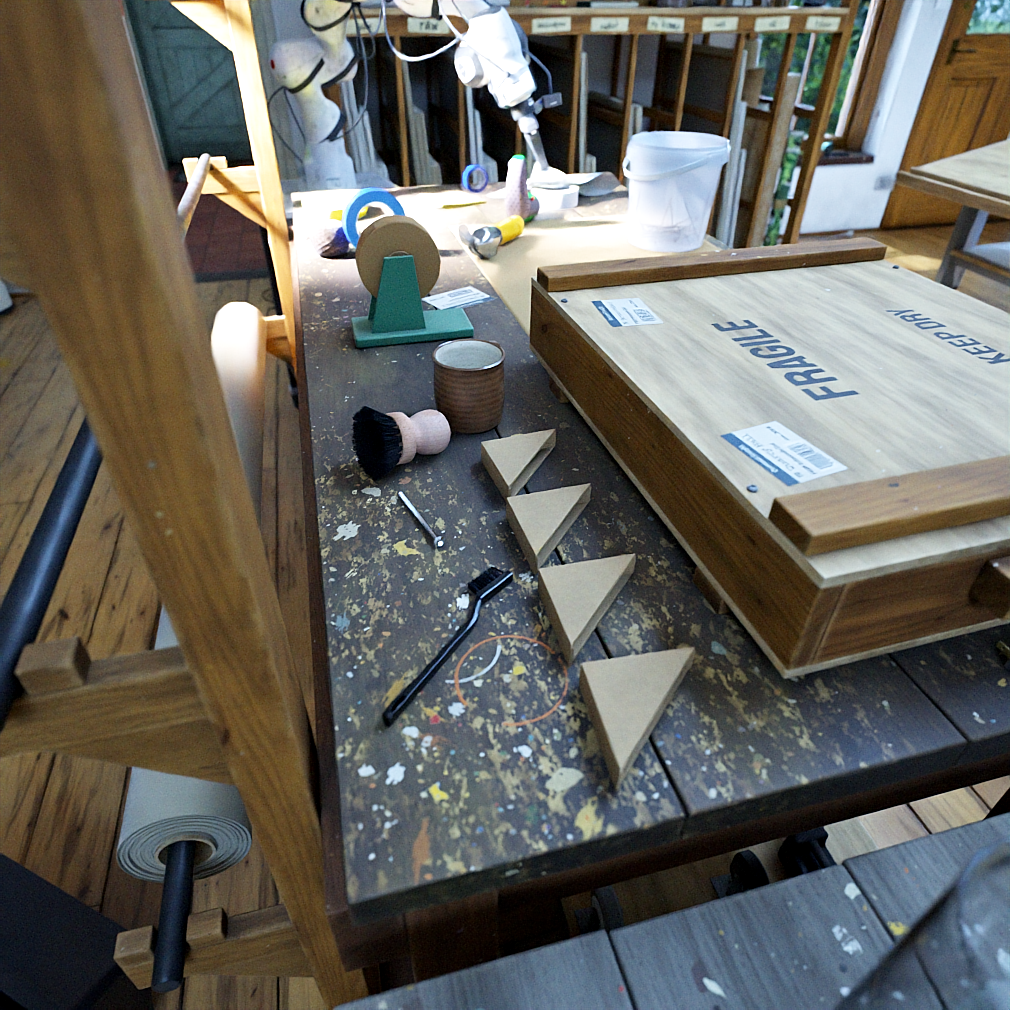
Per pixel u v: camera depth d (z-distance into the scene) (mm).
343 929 471
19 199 237
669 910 981
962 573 477
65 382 2817
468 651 539
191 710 436
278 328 1805
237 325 1602
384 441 691
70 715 413
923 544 461
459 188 1810
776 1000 422
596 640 549
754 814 457
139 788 685
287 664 457
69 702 407
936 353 705
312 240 1311
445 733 480
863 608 468
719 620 567
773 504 473
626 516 679
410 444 714
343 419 830
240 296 3614
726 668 527
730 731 482
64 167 235
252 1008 1090
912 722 489
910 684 515
